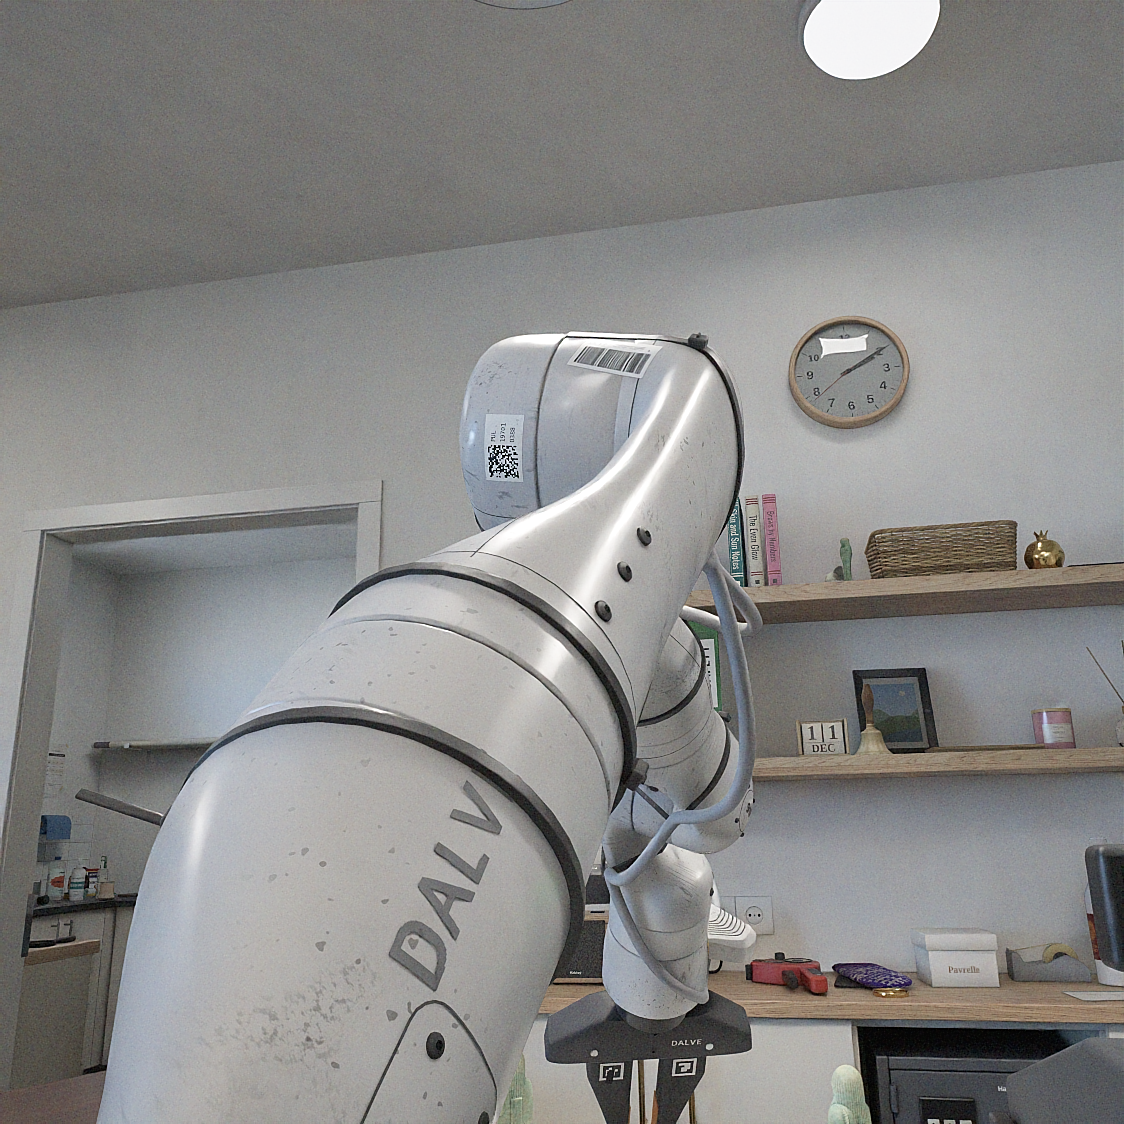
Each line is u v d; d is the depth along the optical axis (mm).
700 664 533
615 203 2747
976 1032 2088
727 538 2556
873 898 2271
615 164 2586
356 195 2692
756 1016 1883
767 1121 1852
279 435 2904
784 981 2058
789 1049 1875
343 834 179
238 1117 138
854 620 2439
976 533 2202
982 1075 1848
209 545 5901
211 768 203
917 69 2279
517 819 201
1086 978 2034
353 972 161
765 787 2380
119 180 2613
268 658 6148
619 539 285
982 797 2280
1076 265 2557
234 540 5810
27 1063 2910
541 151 2531
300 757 193
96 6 2066
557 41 2179
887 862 2284
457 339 2867
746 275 2736
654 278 2790
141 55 2197
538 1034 1971
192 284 3108
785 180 2662
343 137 2467
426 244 2922
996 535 2195
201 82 2279
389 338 2913
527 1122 790
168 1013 150
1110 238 2557
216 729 6095
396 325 2920
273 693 220
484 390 386
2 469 3071
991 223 2632
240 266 3018
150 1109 137
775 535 2326
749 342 2683
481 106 2370
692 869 671
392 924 170
